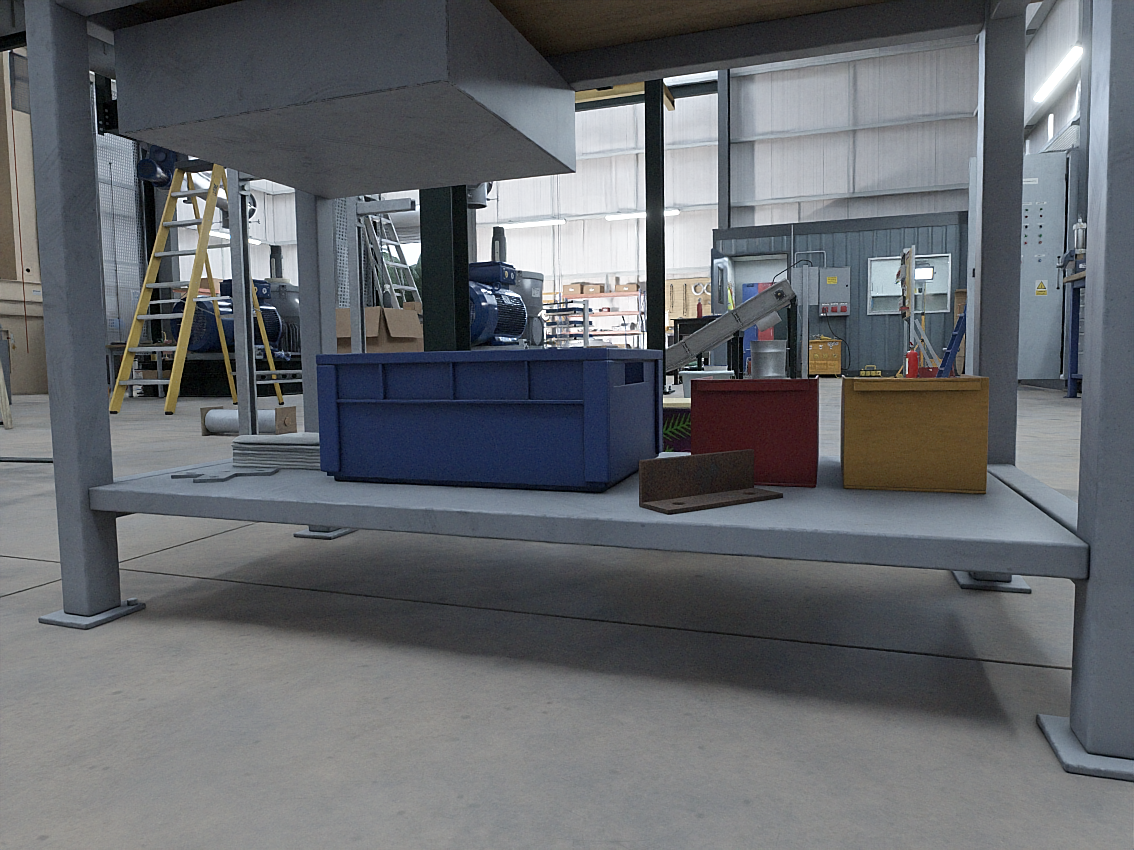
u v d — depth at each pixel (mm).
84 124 956
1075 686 626
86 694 758
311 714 708
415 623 954
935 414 828
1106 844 499
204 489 938
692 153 15341
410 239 17575
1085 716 601
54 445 967
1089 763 584
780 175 14798
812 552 667
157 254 5671
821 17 1083
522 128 1038
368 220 7574
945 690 736
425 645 878
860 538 652
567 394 862
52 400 962
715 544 696
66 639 914
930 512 728
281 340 9359
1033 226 6519
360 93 873
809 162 14599
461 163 1187
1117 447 575
